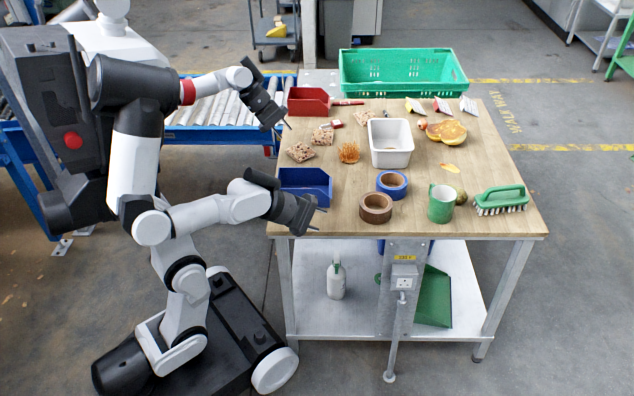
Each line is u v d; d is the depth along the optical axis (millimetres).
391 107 1888
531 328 1972
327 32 3958
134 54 924
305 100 1788
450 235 1333
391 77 2386
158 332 1699
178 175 2845
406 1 5413
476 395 1749
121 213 863
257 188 1060
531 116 3340
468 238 1347
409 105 1847
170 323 1596
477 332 1737
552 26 4624
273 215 1110
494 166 1565
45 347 1931
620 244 2346
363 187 1486
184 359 1597
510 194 1384
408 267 1427
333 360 1868
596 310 2039
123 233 2454
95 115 932
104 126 957
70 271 2253
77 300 2117
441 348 1904
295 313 1813
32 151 2260
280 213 1117
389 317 1635
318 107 1806
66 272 2248
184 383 1625
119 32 970
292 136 1727
